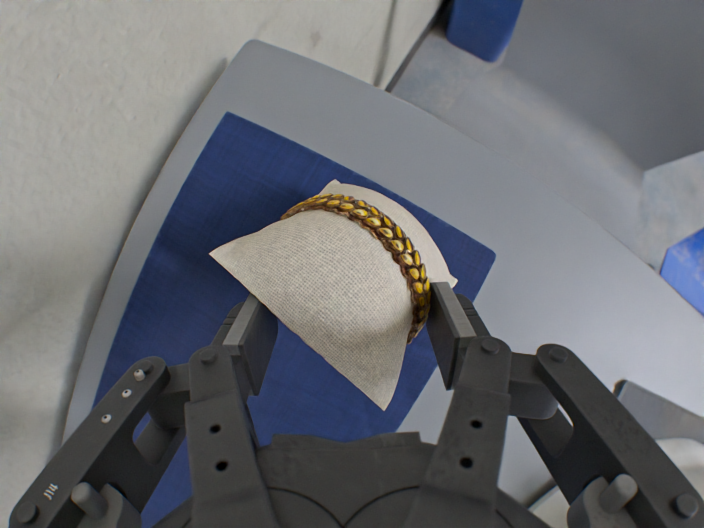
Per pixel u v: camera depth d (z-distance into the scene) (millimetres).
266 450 58
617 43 305
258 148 188
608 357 182
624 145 432
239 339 92
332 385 185
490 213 186
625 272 183
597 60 347
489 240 185
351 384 185
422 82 922
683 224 892
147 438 77
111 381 188
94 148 162
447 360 96
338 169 187
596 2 273
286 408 185
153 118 197
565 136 473
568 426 74
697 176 892
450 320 96
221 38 209
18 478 177
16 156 112
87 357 190
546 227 185
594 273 183
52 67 106
